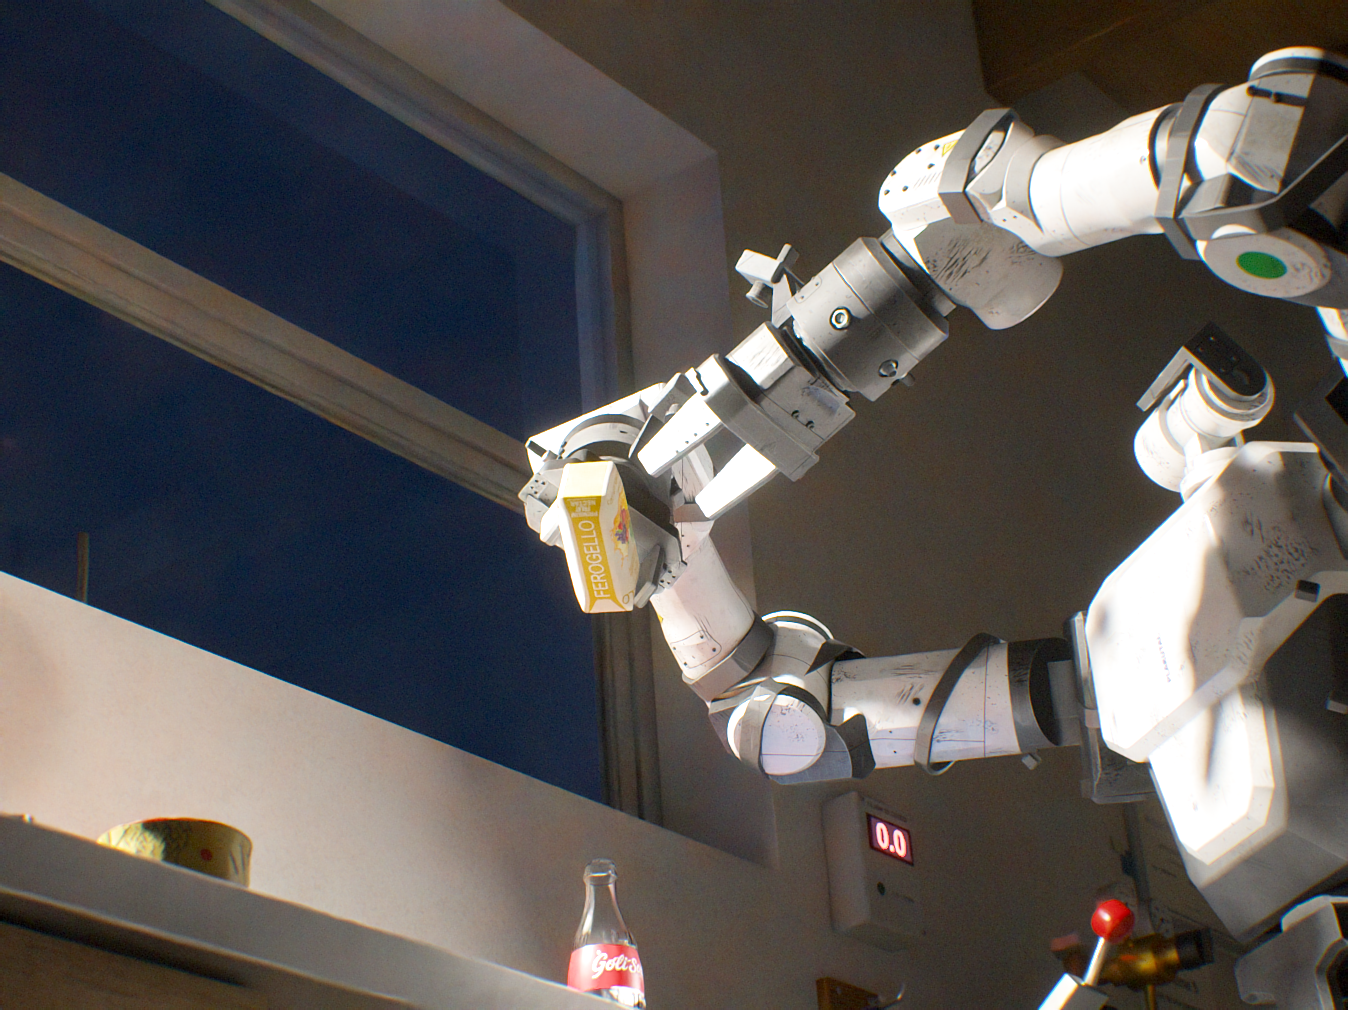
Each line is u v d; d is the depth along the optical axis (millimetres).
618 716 3114
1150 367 4354
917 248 1697
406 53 3219
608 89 3307
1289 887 1766
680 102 3408
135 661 2290
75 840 1261
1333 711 1729
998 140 1652
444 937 2481
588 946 1797
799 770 2096
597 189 3482
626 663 3165
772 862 2976
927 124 3992
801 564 3241
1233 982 3788
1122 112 4666
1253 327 4811
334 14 3145
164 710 2297
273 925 1345
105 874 1268
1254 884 1786
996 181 1638
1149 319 4424
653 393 2010
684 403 1884
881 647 3325
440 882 2504
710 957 2805
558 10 3246
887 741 2096
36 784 2153
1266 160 1495
